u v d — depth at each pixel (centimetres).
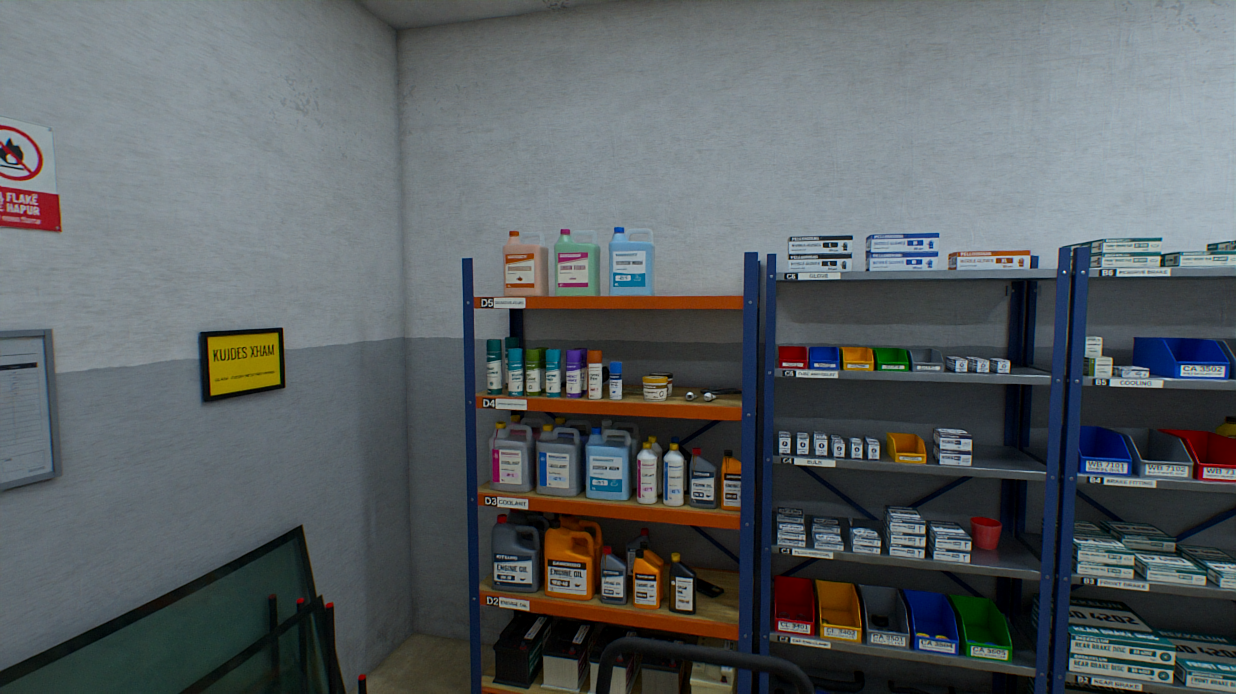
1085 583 206.6
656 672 249.2
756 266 216.5
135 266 180.3
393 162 301.6
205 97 201.5
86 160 166.9
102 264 171.4
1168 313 229.0
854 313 257.3
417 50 299.8
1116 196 230.4
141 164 181.5
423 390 313.4
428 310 309.1
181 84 193.3
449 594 318.6
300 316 243.8
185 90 194.6
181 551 196.0
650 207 276.1
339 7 262.5
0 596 149.9
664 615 237.6
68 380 163.6
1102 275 198.7
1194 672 201.6
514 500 248.3
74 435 165.2
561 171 285.6
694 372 276.7
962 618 224.6
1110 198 230.9
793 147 258.6
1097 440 223.3
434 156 301.8
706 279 272.1
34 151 154.8
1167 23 222.4
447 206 302.0
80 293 166.1
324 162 255.3
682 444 278.5
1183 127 223.5
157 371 187.3
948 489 251.2
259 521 225.9
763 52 258.8
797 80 256.2
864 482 261.4
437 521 317.1
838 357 224.4
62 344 162.1
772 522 256.9
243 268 217.1
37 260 156.2
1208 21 219.3
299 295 243.1
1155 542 215.3
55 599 161.5
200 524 202.4
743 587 226.4
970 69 239.6
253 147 220.4
